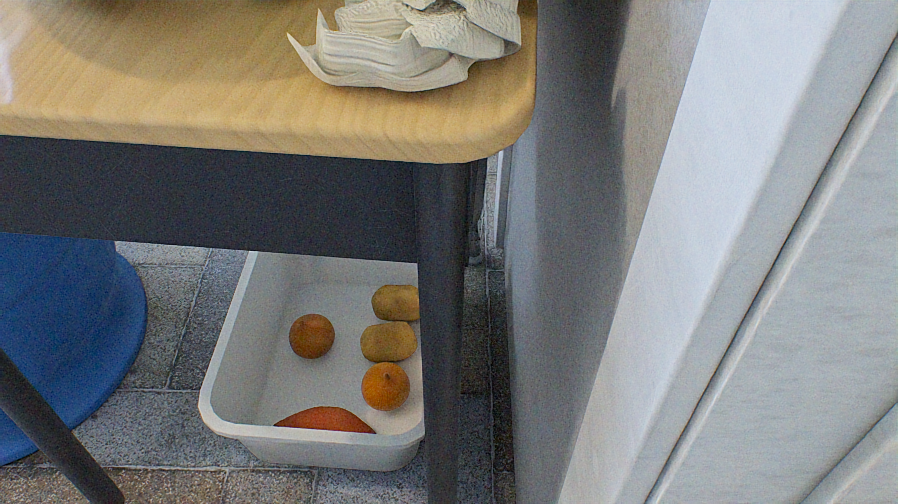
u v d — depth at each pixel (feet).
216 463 3.361
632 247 1.206
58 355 3.202
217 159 1.300
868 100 0.525
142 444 3.424
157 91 1.136
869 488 0.900
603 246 1.437
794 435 0.879
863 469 0.873
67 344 3.220
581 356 1.664
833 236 0.608
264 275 3.662
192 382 3.653
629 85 1.241
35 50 1.213
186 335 3.847
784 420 0.851
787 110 0.542
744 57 0.622
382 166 1.274
